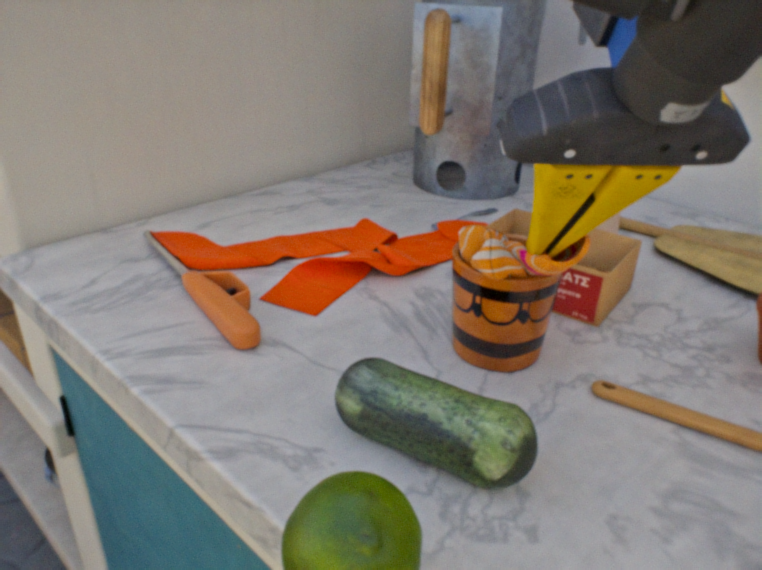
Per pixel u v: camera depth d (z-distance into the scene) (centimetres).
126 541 79.9
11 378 88.4
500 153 85.5
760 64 76.9
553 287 48.4
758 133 79.4
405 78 104.2
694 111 30.4
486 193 87.6
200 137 80.8
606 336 56.9
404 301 61.6
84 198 72.7
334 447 43.1
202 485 44.0
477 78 77.3
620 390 48.3
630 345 55.7
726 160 35.8
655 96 29.9
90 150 71.3
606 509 38.9
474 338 50.5
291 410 46.4
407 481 40.5
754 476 41.8
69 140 69.3
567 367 52.4
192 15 74.5
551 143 32.6
